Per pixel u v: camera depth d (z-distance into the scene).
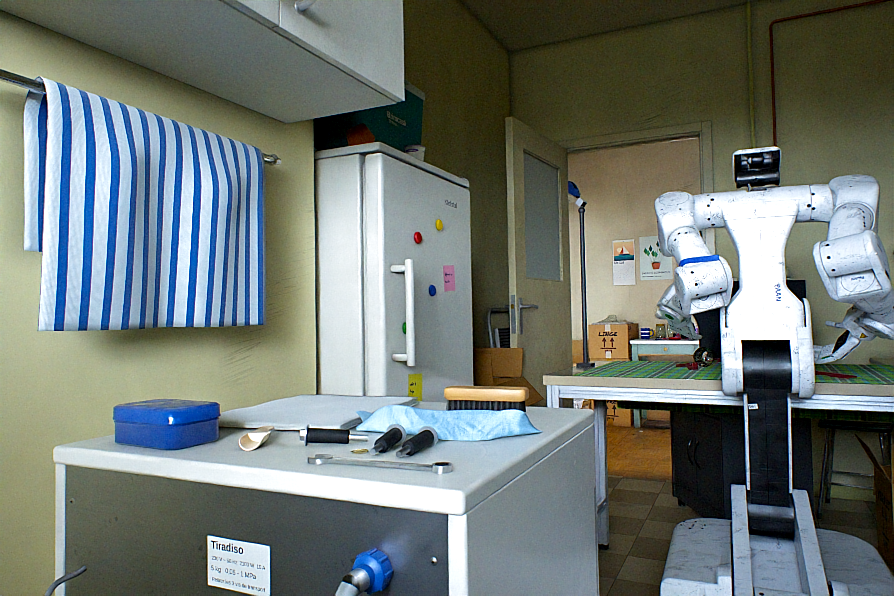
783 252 1.711
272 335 1.437
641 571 2.482
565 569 0.877
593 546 1.027
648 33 3.877
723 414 2.717
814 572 1.467
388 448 0.758
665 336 6.030
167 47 1.070
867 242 1.425
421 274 1.729
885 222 3.334
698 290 1.622
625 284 6.195
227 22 0.984
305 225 1.556
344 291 1.594
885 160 3.341
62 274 0.922
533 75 4.186
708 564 1.590
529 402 2.922
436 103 3.239
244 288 1.258
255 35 1.031
